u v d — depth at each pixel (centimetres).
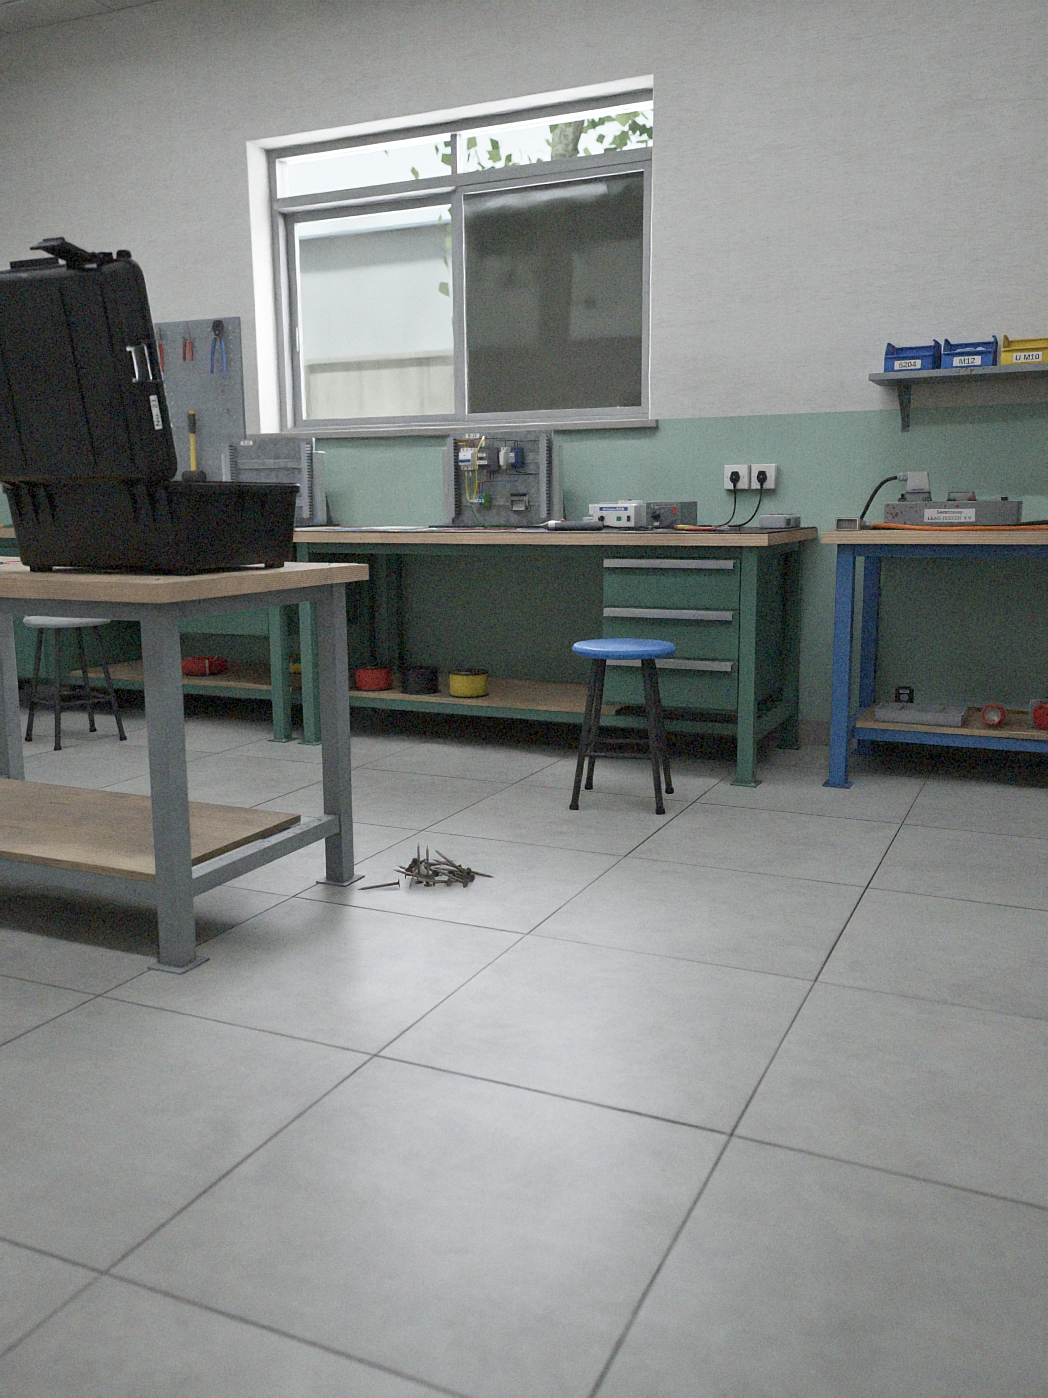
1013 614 404.3
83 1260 144.8
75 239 550.9
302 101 490.4
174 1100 182.3
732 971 229.3
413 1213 153.0
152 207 530.0
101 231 543.9
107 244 543.6
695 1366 126.2
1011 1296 137.2
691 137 426.3
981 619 408.8
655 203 435.1
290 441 499.2
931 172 395.3
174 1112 178.8
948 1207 153.9
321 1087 185.6
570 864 296.9
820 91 406.1
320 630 275.1
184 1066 193.1
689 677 380.2
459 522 471.5
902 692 405.2
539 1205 154.4
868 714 394.8
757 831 325.1
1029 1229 149.5
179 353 533.3
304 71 488.0
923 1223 150.5
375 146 498.1
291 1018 210.3
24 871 247.2
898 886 278.6
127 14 520.2
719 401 435.7
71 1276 142.0
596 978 226.3
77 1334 132.3
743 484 432.8
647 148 447.7
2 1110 180.4
